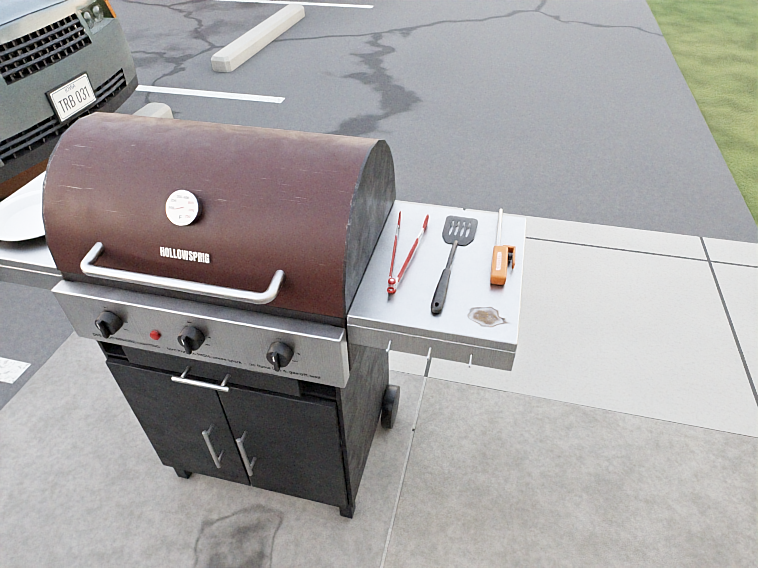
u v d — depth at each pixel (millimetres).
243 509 1634
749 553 1514
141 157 1053
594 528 1574
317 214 965
